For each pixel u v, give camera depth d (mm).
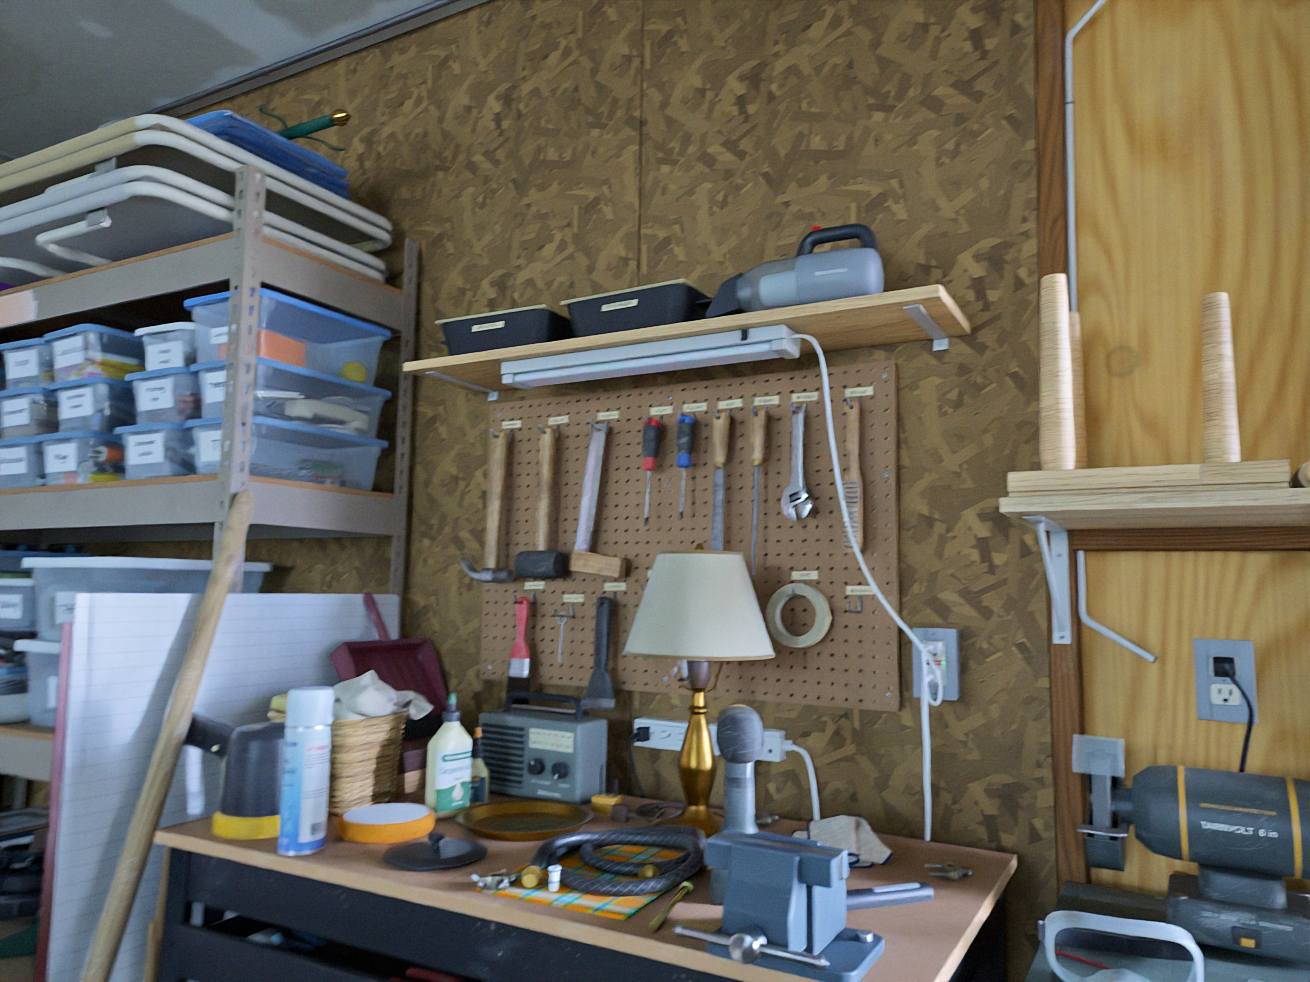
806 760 1641
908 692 1584
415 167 2303
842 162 1741
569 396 1972
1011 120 1596
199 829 1497
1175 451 1500
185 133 1775
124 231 1979
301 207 2077
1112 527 1423
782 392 1728
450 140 2252
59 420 2274
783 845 982
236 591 1773
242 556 1786
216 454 1887
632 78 2001
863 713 1619
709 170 1883
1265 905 1160
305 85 2541
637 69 1997
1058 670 1474
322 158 2095
